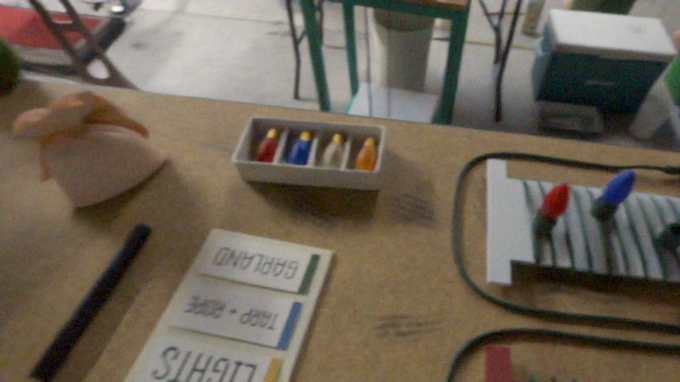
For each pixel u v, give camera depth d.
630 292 0.355
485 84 2.083
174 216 0.382
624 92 1.880
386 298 0.341
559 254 0.361
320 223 0.384
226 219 0.382
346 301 0.338
